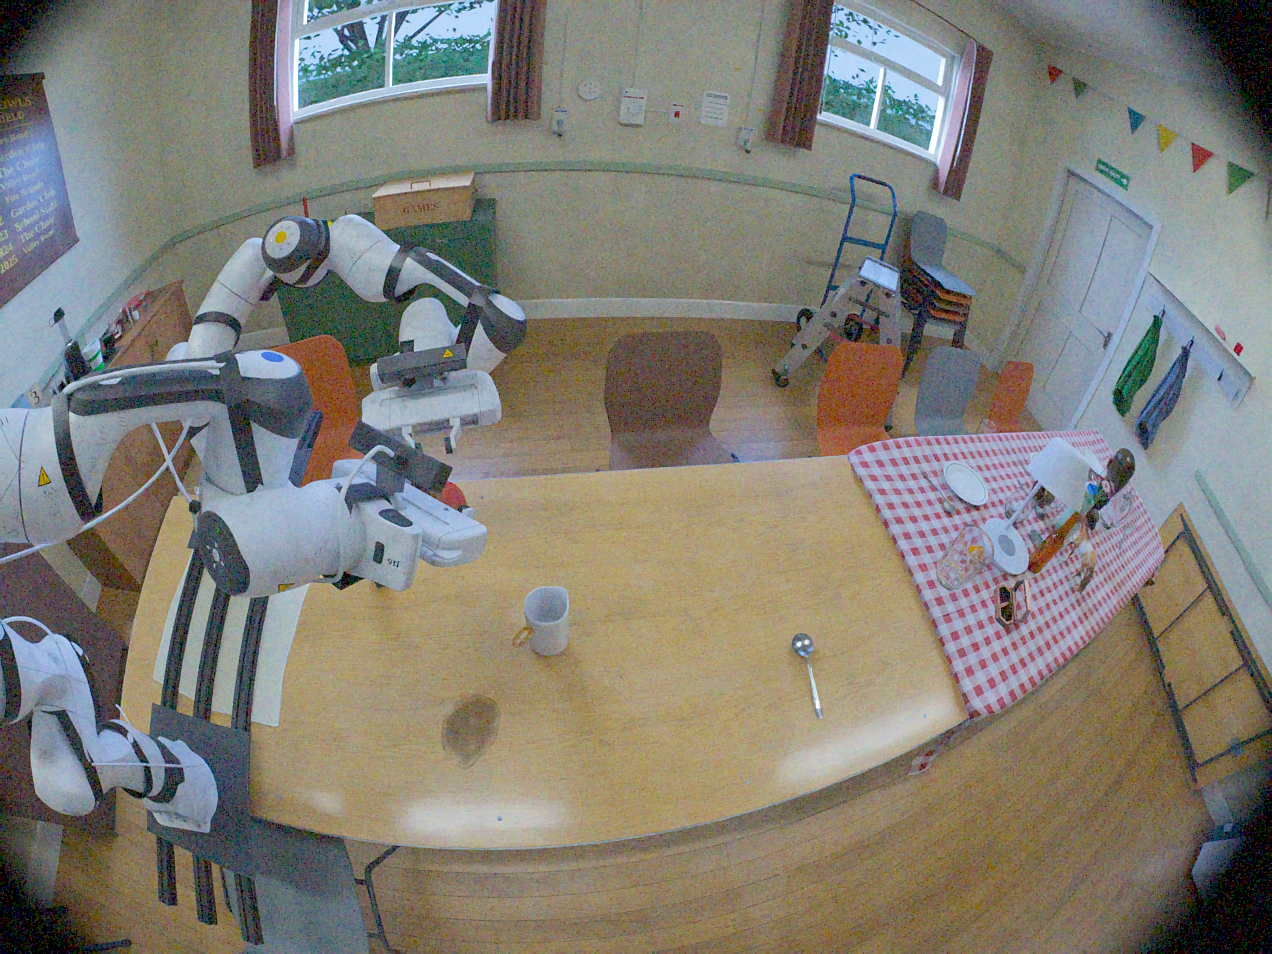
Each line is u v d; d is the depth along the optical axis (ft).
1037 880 2.297
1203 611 3.112
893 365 5.328
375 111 5.925
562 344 8.981
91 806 0.529
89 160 2.539
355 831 1.726
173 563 2.571
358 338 7.628
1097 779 3.065
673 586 3.013
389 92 5.813
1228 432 2.823
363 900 2.705
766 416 8.034
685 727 2.388
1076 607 2.864
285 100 4.923
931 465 3.986
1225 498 2.918
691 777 2.186
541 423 7.454
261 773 1.790
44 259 2.289
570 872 3.362
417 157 6.781
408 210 6.372
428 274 2.409
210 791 1.455
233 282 2.091
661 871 3.415
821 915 2.896
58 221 2.342
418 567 2.932
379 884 2.902
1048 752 3.746
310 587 2.709
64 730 0.586
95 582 3.988
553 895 3.162
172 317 5.226
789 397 8.476
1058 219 6.963
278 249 2.020
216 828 1.333
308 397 1.231
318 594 2.686
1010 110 6.192
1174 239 3.307
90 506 0.652
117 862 1.492
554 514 3.326
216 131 4.883
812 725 2.394
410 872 3.093
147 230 5.000
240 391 1.006
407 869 3.110
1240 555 2.394
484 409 2.198
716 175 7.870
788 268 9.564
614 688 2.527
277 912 1.566
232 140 5.202
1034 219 7.663
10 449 0.382
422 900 2.888
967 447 4.211
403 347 2.100
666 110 6.901
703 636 2.785
